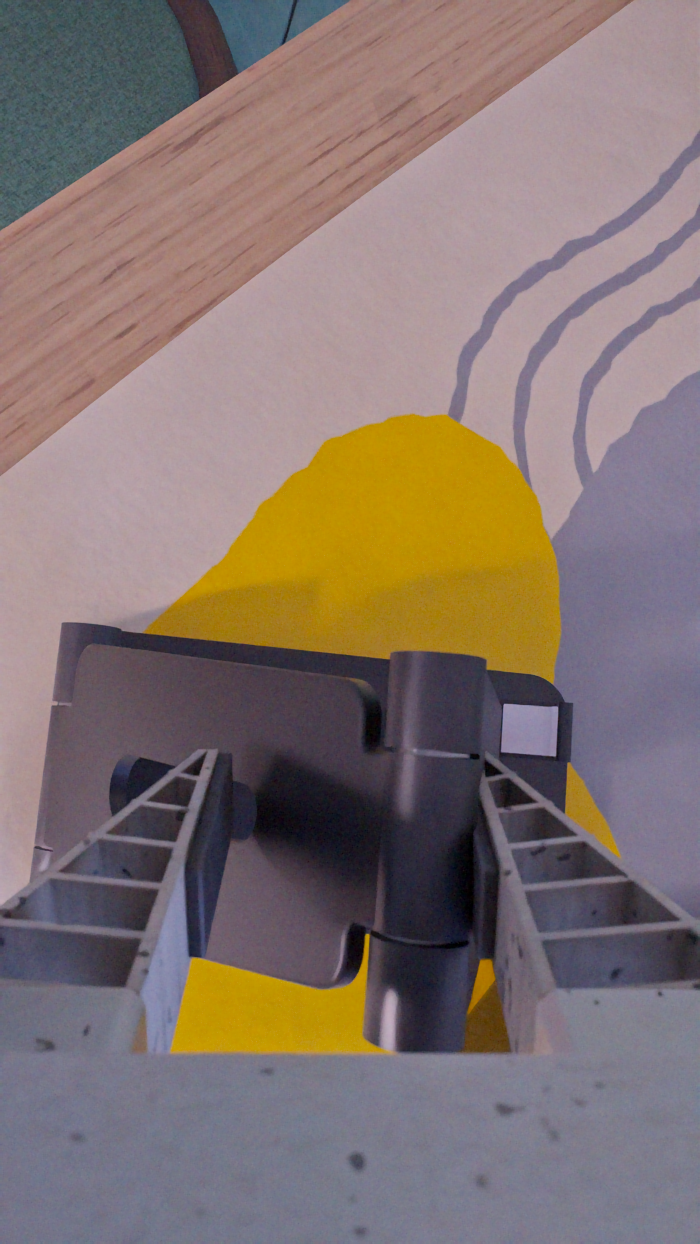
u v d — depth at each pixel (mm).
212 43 545
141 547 221
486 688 133
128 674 177
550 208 263
